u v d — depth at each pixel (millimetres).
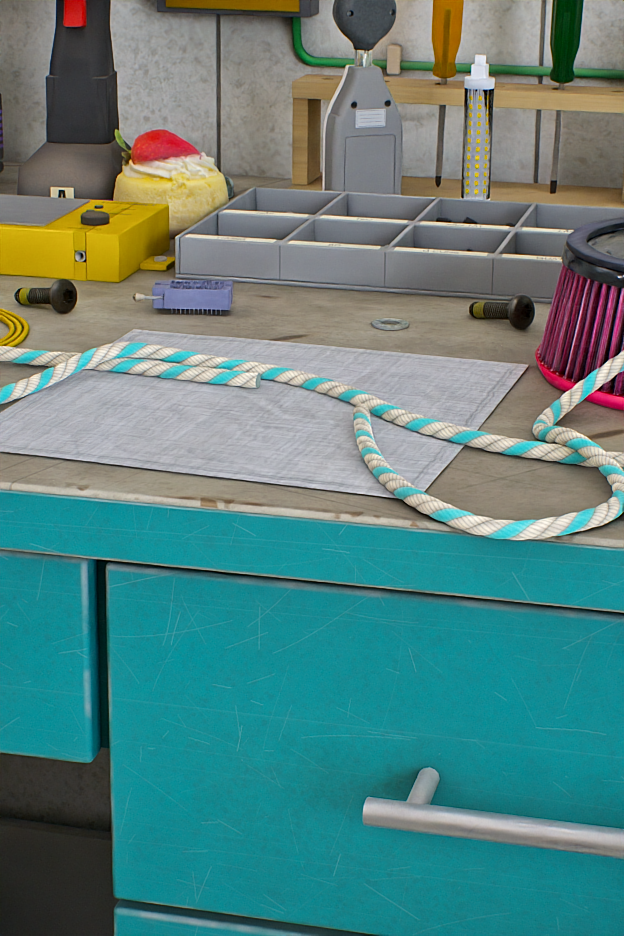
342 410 985
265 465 903
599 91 1432
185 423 962
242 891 928
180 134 1599
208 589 886
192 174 1358
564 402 971
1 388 990
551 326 1044
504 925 900
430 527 839
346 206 1390
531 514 849
